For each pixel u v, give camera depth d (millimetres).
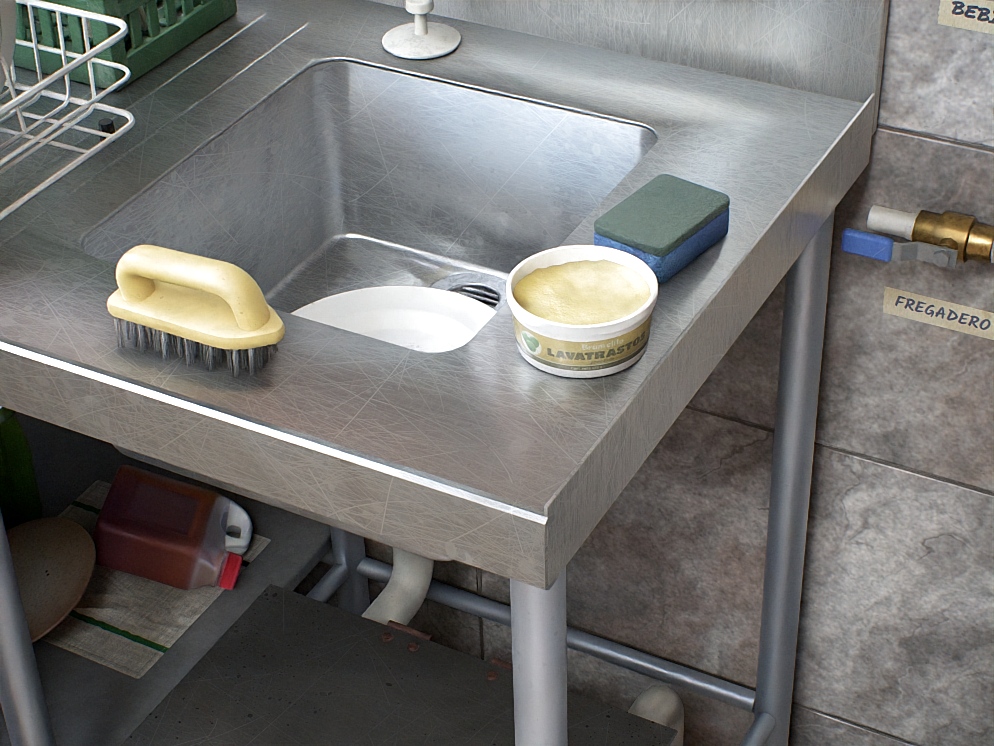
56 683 2011
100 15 1544
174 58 1712
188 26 1724
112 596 2119
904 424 1786
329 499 1252
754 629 2025
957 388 1735
